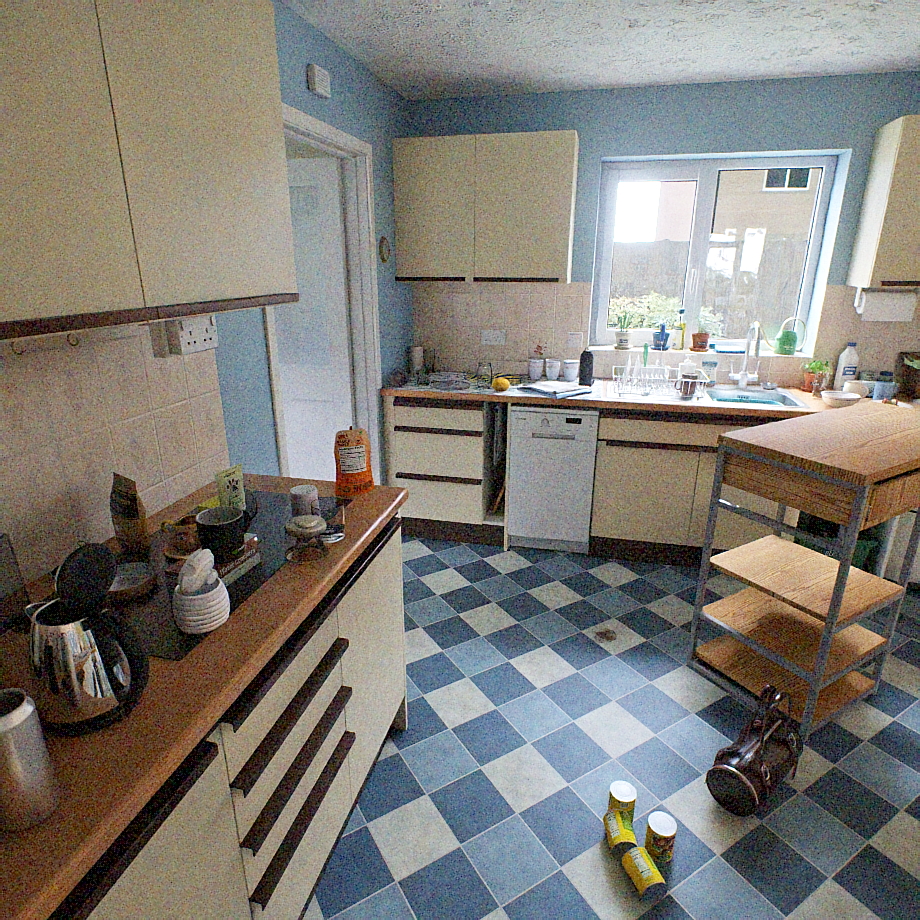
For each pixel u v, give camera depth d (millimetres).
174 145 1173
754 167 3180
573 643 2572
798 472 1896
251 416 2052
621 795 1721
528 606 2847
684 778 1900
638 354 3429
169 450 1660
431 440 3271
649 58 2605
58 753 835
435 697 2253
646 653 2506
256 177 1448
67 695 842
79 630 839
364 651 1626
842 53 2530
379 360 3142
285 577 1301
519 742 2042
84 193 983
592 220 3268
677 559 3208
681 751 2005
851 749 2012
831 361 3205
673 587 3014
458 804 1808
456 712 2178
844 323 3133
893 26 2235
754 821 1753
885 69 2730
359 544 1467
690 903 1528
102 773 802
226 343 1885
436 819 1760
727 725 2117
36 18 879
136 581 1276
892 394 2890
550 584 3041
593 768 1937
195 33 1205
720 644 2460
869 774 1913
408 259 3266
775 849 1669
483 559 3294
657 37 2359
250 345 2013
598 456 3078
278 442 2224
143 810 826
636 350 3447
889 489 1807
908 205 2662
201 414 1781
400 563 1877
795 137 2933
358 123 2695
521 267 3140
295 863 1311
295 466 3411
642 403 2917
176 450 1688
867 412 2418
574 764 1953
